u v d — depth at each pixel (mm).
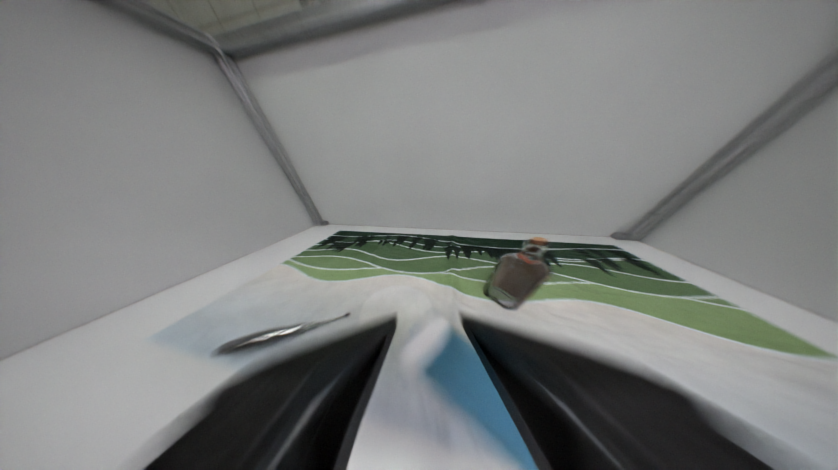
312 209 706
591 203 479
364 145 496
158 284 360
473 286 340
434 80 366
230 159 450
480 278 363
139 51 307
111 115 289
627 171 409
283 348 235
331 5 307
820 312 253
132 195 318
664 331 237
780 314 256
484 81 352
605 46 292
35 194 243
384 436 154
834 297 245
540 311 277
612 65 304
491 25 301
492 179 489
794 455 136
